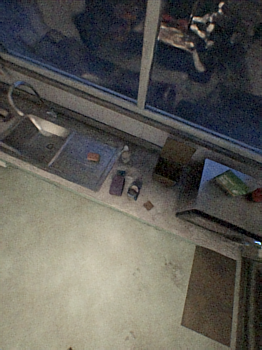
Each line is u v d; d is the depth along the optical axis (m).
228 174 0.672
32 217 1.626
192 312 1.468
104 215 1.737
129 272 1.537
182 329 1.406
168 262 1.624
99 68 2.832
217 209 0.710
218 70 3.372
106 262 1.546
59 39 3.042
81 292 1.418
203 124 2.585
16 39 2.855
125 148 0.896
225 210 0.713
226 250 0.910
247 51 3.953
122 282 1.494
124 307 1.415
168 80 2.968
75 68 2.739
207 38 3.951
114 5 4.014
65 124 1.132
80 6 3.736
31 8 3.387
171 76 3.037
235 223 0.693
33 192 1.736
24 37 2.914
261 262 1.548
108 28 3.480
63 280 1.437
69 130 1.115
